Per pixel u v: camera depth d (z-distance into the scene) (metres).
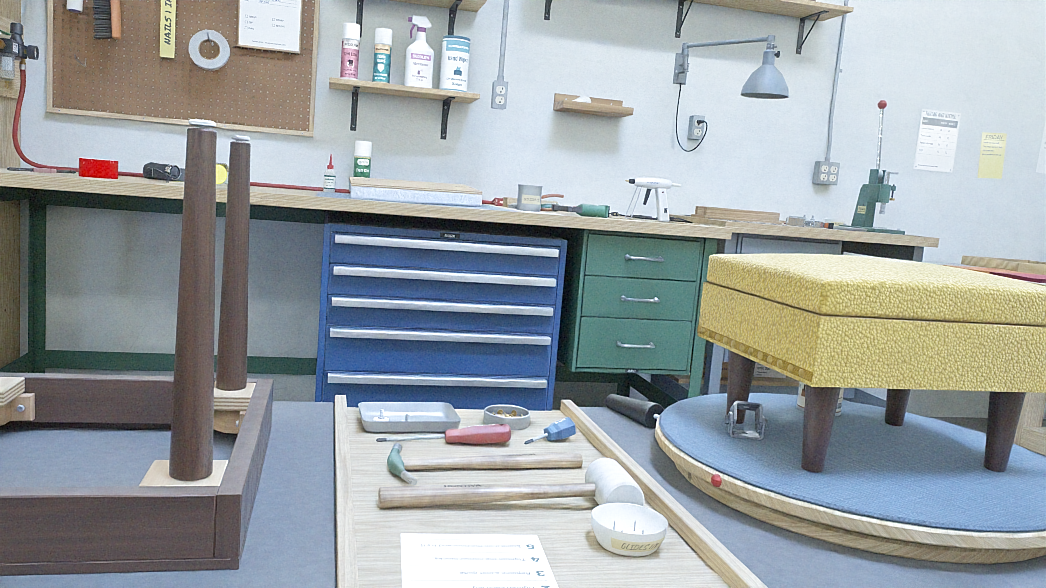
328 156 3.189
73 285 3.047
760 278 1.125
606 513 0.984
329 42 3.128
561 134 3.388
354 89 3.066
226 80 3.043
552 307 2.738
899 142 3.755
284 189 2.975
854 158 3.714
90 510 0.758
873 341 1.004
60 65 2.911
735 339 1.182
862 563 0.932
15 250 2.934
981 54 3.786
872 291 0.995
